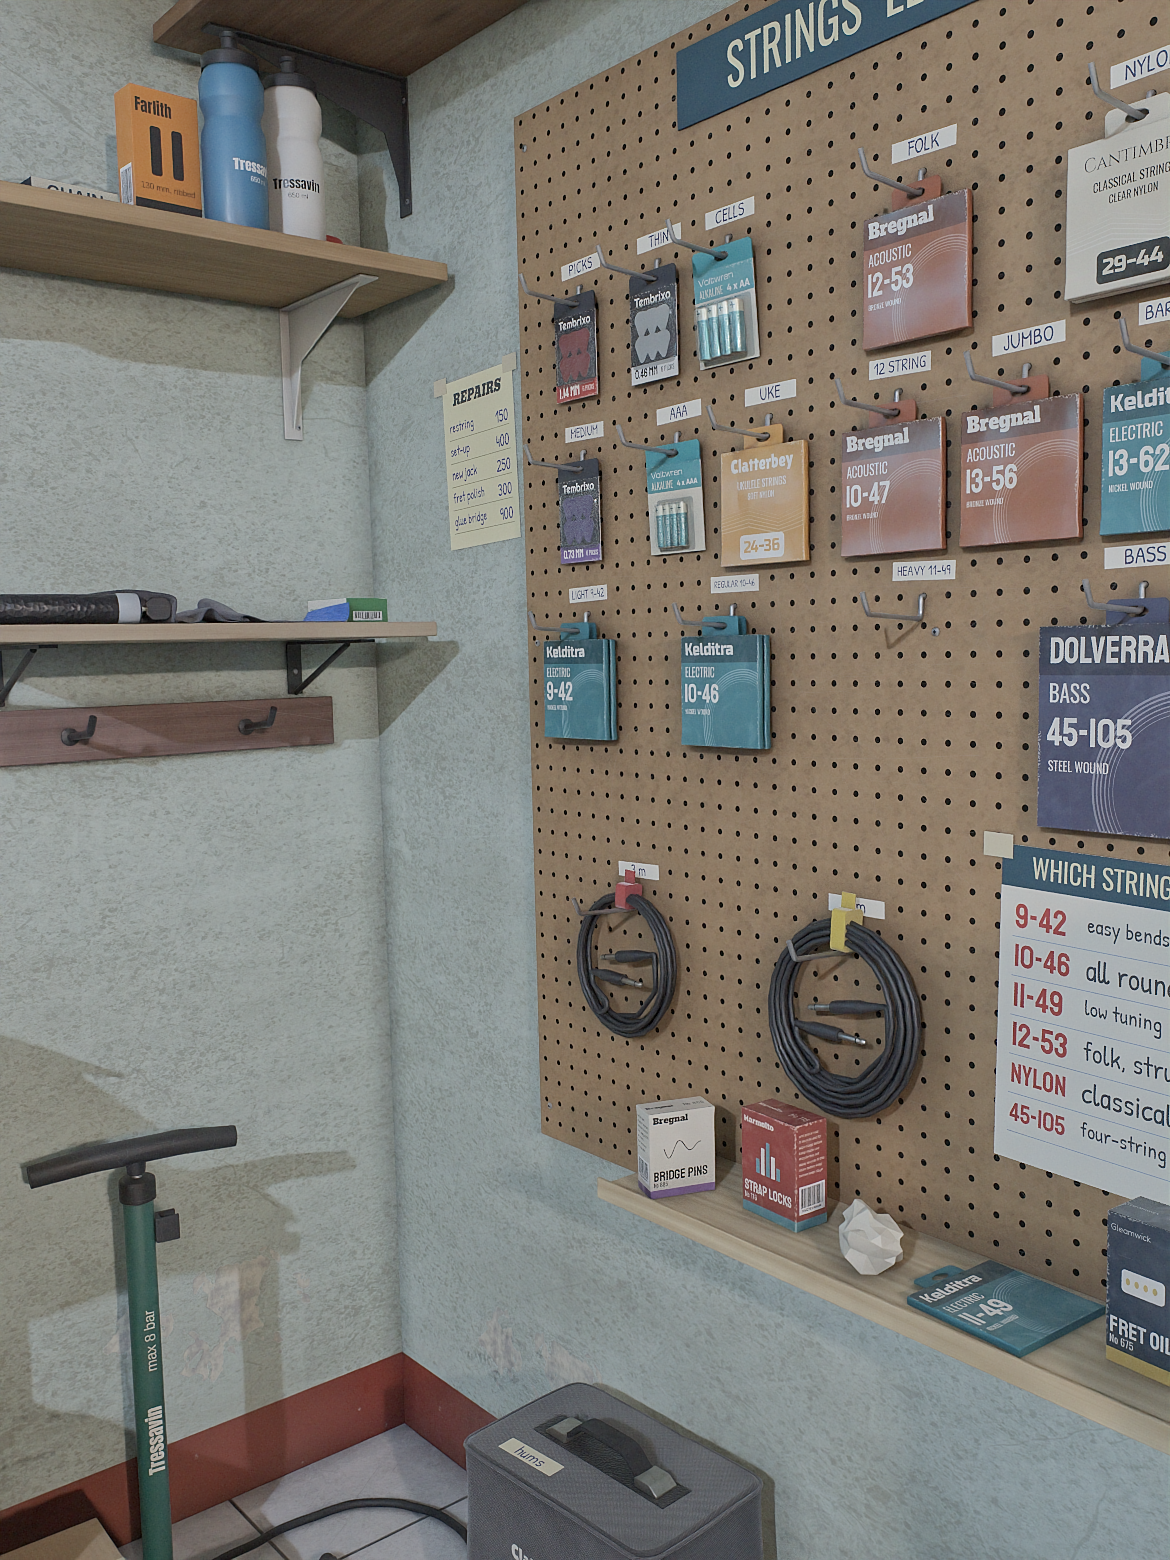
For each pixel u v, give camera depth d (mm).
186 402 1762
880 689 1250
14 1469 1704
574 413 1548
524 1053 1758
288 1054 1910
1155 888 1061
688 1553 1338
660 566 1460
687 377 1407
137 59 1697
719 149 1349
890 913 1261
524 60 1601
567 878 1625
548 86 1572
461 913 1844
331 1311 1978
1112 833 1086
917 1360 1306
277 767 1873
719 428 1281
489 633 1744
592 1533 1352
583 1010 1622
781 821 1356
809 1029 1302
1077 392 1079
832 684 1292
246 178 1568
